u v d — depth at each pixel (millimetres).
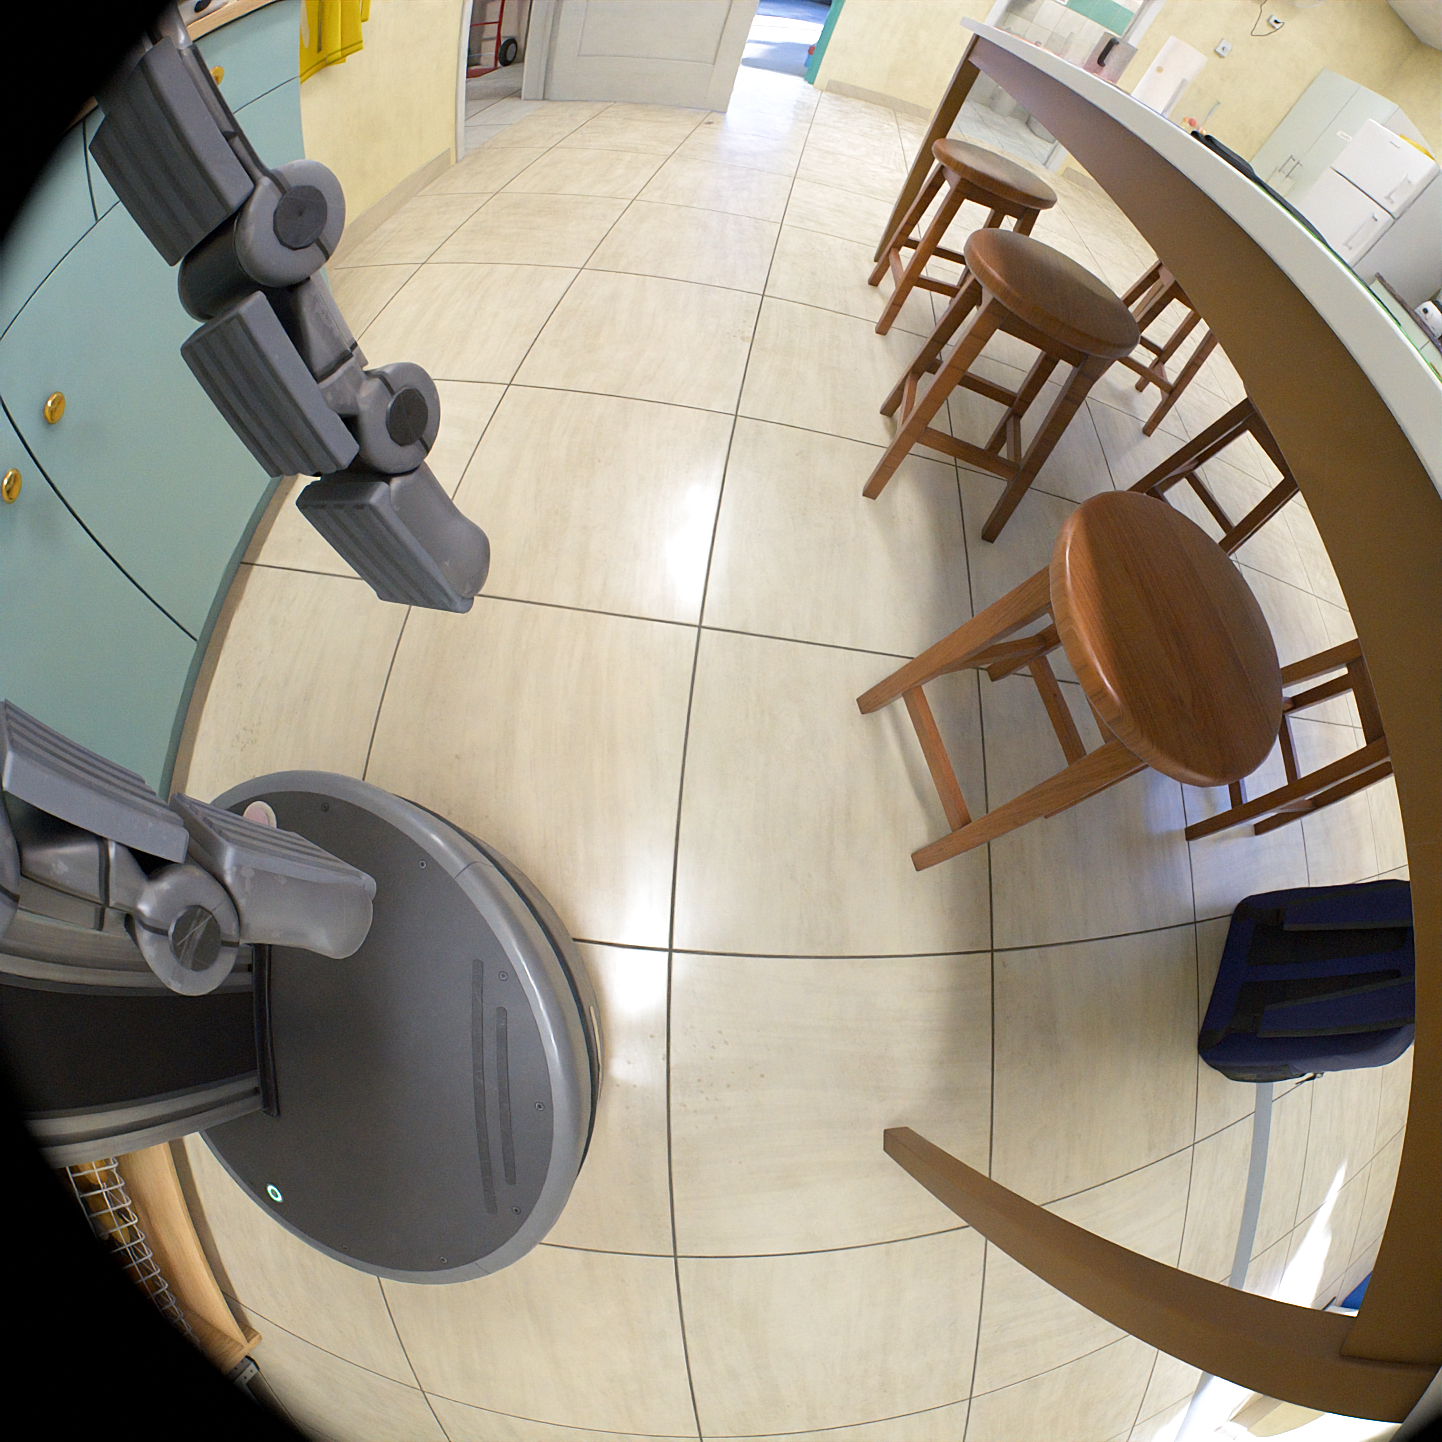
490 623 742
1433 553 181
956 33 1996
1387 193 1326
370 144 746
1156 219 370
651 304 1104
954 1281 535
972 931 787
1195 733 434
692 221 1300
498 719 698
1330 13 1041
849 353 1216
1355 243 1651
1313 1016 600
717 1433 294
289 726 573
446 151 1097
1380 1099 873
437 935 374
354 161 728
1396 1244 84
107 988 91
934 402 858
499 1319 322
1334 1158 765
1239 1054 706
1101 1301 221
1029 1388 425
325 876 52
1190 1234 631
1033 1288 545
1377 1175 763
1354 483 226
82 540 215
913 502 1080
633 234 1206
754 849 745
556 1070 364
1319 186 1750
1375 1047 487
